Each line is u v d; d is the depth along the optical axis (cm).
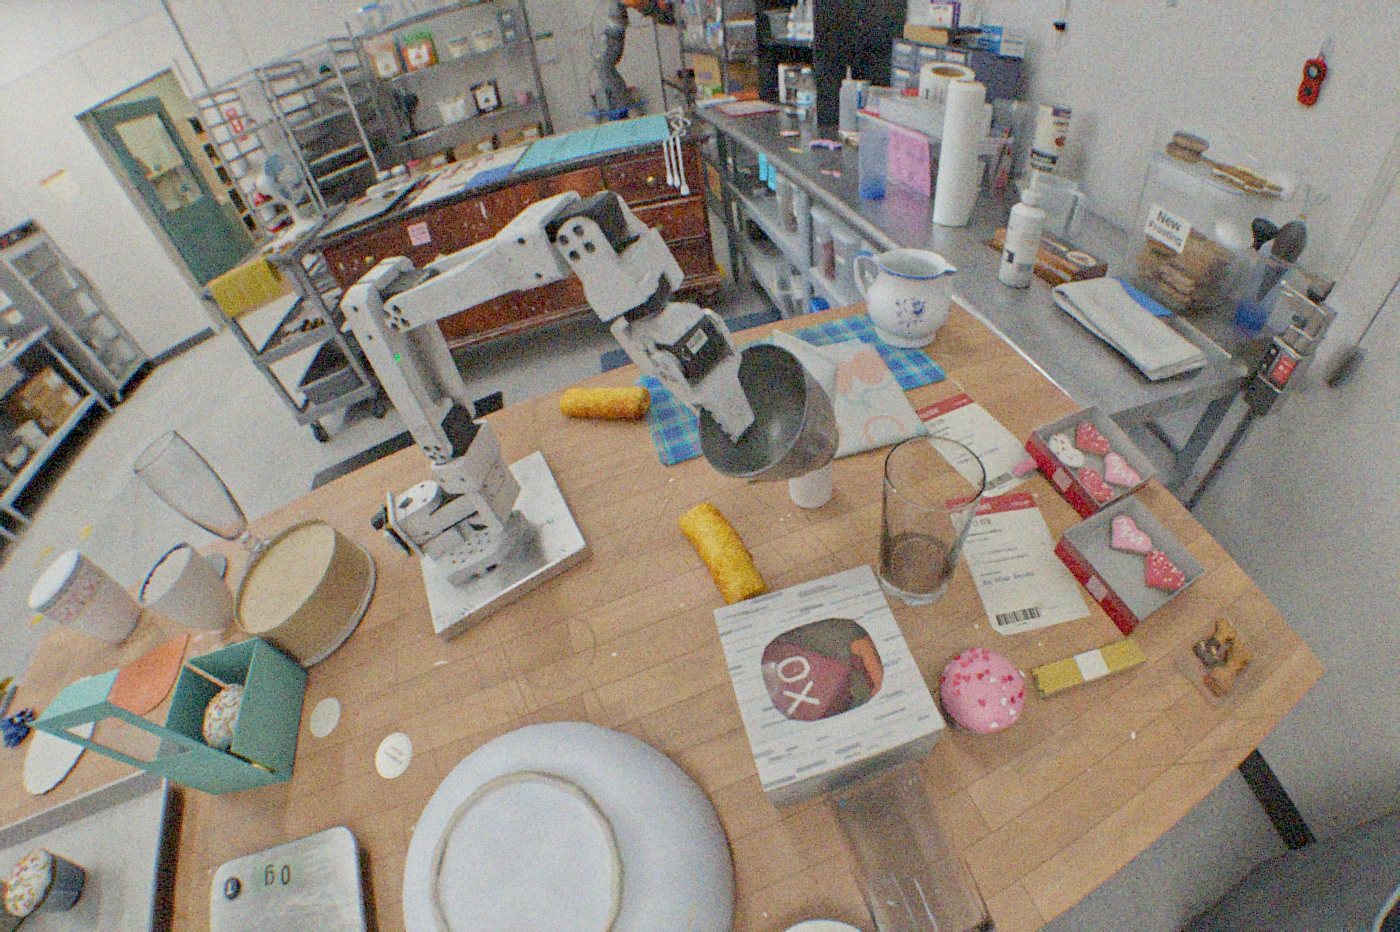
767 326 67.9
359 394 189.5
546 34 285.2
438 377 32.4
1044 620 41.6
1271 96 60.9
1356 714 80.7
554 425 56.2
